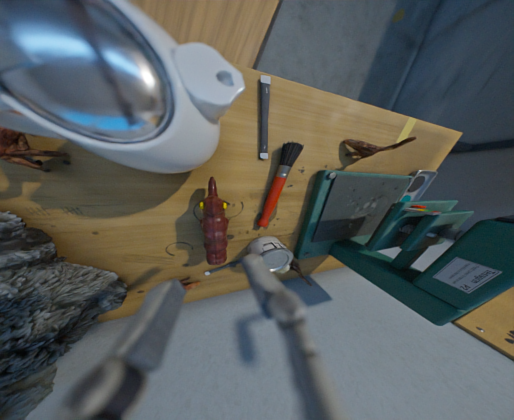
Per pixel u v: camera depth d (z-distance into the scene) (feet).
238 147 0.575
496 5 2.243
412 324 0.917
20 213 0.477
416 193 1.149
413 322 0.930
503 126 2.286
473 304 0.480
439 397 0.604
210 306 0.996
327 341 0.802
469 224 2.691
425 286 0.588
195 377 0.640
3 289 0.410
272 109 0.541
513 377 0.677
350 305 1.043
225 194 0.665
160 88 0.196
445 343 0.813
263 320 0.909
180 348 0.746
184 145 0.266
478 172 2.544
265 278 0.184
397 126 0.759
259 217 0.797
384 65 3.044
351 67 2.874
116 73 0.167
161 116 0.213
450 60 2.710
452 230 0.559
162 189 0.571
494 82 2.321
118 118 0.191
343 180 0.735
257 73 0.473
